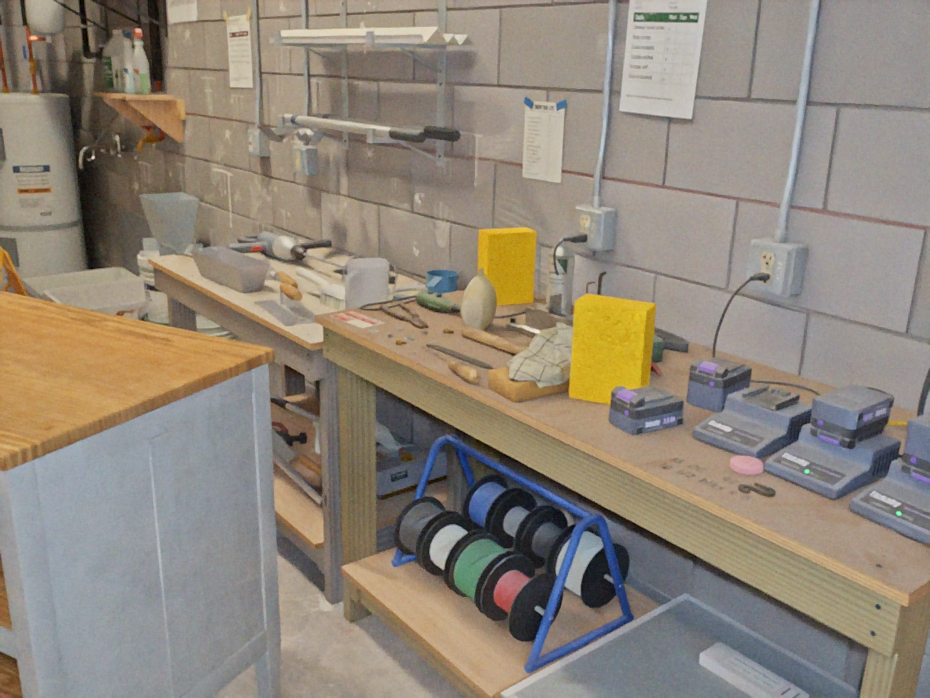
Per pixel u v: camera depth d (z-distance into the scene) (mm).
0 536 1424
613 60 2108
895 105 1607
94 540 1552
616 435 1532
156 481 1653
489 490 2431
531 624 2016
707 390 1643
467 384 1756
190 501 1749
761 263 1818
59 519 1478
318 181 3332
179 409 1674
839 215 1738
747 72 1832
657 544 2265
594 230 2174
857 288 1725
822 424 1381
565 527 2346
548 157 2334
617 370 1639
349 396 2260
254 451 1898
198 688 1858
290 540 2877
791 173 1770
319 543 2503
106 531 1572
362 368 2086
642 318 1590
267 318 2450
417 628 2135
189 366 1752
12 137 5020
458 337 2053
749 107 1842
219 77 3868
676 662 1921
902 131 1606
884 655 1143
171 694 1794
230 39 3710
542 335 1771
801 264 1794
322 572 2548
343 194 3222
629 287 2192
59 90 5645
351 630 2431
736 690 1839
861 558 1164
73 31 5410
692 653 1952
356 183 3120
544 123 2324
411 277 2948
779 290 1797
